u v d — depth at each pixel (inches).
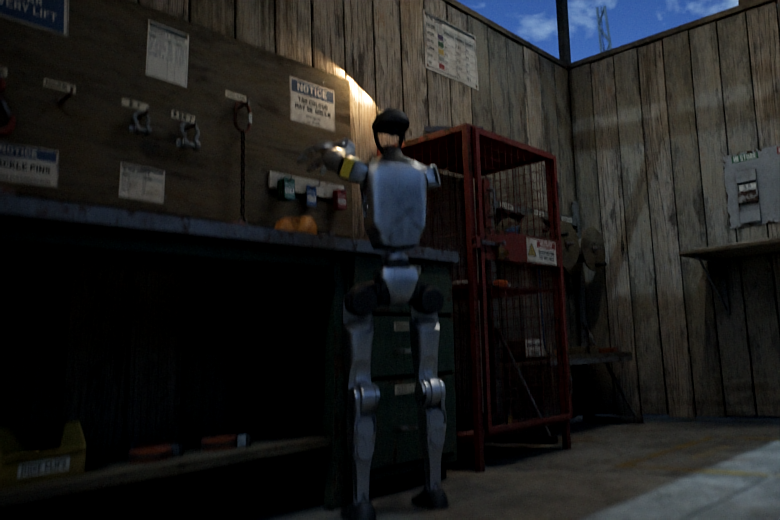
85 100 96.46
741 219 171.04
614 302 189.63
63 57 95.18
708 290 174.94
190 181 106.38
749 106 173.87
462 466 123.09
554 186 145.12
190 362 104.03
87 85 96.95
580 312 190.40
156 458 80.46
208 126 109.98
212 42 112.69
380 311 102.38
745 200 170.96
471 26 170.74
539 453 133.44
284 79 122.59
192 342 104.65
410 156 142.27
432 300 94.13
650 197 186.60
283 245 91.78
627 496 90.72
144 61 103.58
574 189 199.91
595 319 192.46
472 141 134.52
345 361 90.63
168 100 105.54
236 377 109.39
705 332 174.34
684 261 179.28
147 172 101.49
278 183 117.04
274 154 118.72
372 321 92.55
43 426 80.68
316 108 127.18
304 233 92.87
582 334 189.36
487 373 118.98
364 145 137.04
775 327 164.97
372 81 141.30
